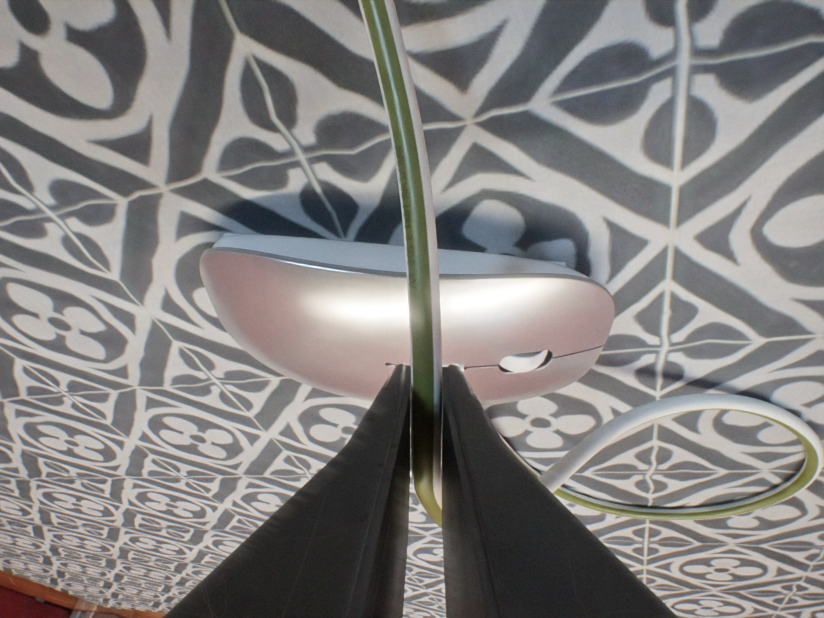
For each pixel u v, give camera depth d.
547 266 0.123
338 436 0.225
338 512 0.052
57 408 0.240
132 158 0.126
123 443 0.262
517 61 0.098
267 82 0.107
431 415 0.083
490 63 0.098
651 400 0.175
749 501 0.217
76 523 0.390
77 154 0.127
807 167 0.106
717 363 0.156
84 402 0.232
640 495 0.231
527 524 0.050
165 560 0.445
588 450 0.145
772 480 0.206
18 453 0.291
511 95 0.103
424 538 0.314
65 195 0.138
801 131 0.101
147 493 0.316
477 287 0.116
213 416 0.226
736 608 0.341
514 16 0.092
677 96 0.099
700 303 0.138
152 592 0.569
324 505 0.053
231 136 0.118
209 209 0.135
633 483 0.223
